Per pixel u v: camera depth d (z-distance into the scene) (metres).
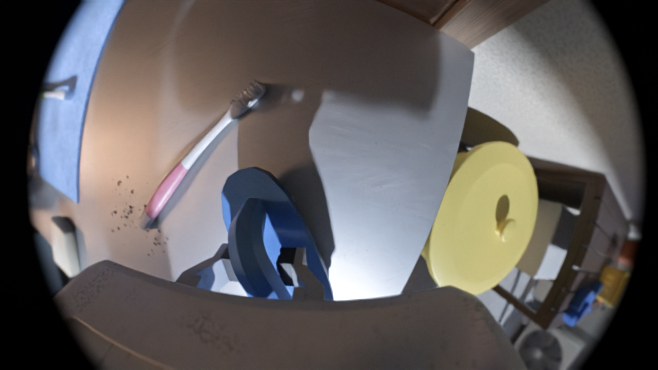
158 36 0.130
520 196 0.345
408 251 0.175
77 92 0.115
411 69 0.159
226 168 0.153
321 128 0.157
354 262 0.171
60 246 0.111
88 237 0.138
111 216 0.142
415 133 0.165
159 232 0.150
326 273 0.139
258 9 0.140
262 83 0.149
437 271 0.345
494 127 0.409
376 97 0.159
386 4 0.165
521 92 0.234
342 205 0.165
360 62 0.155
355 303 0.067
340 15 0.148
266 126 0.153
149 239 0.150
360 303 0.066
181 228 0.153
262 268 0.088
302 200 0.161
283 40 0.147
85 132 0.127
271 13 0.142
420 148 0.166
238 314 0.057
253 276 0.085
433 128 0.166
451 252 0.337
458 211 0.330
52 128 0.111
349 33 0.151
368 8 0.149
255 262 0.087
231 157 0.153
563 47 0.109
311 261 0.134
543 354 0.898
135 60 0.129
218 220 0.156
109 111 0.131
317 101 0.155
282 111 0.153
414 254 0.176
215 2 0.134
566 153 0.294
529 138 0.353
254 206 0.115
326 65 0.152
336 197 0.164
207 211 0.155
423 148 0.167
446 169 0.171
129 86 0.132
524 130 0.336
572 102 0.166
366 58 0.155
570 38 0.094
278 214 0.129
